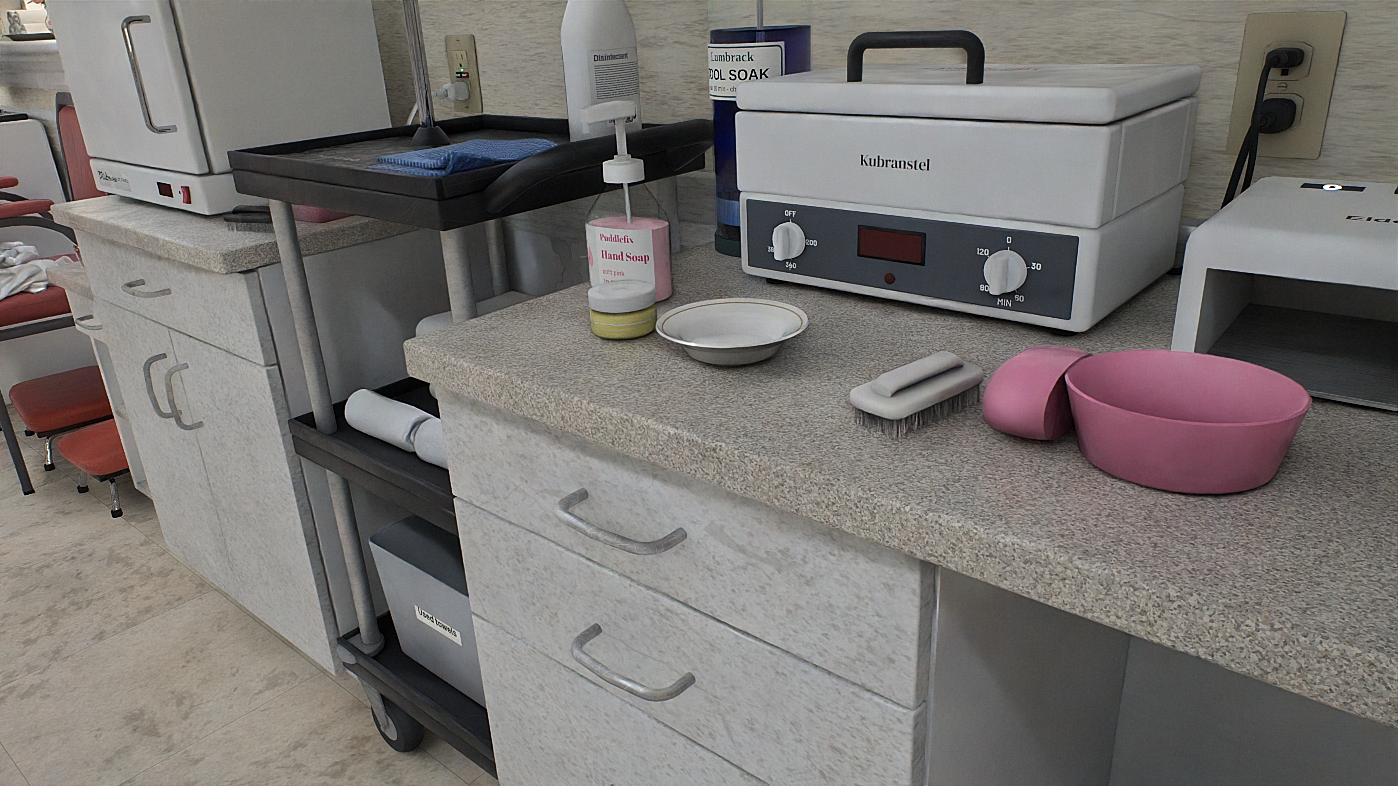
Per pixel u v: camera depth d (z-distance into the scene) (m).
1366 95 0.755
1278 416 0.495
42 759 1.459
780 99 0.776
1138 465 0.479
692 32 1.167
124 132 1.443
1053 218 0.660
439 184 0.879
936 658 0.561
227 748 1.462
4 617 1.820
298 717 1.519
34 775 1.429
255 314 1.234
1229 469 0.461
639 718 0.750
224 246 1.211
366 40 1.461
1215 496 0.475
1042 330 0.712
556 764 0.864
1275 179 0.688
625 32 1.082
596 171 1.021
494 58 1.421
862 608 0.558
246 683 1.603
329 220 1.322
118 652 1.700
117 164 1.508
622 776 0.795
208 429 1.474
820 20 1.048
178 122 1.306
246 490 1.448
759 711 0.650
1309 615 0.384
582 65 1.065
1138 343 0.677
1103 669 0.875
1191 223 0.848
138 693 1.593
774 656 0.622
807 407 0.601
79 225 1.495
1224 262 0.568
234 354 1.321
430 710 1.255
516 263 1.537
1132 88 0.637
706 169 1.221
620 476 0.669
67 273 1.891
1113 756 0.982
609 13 1.062
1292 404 0.485
